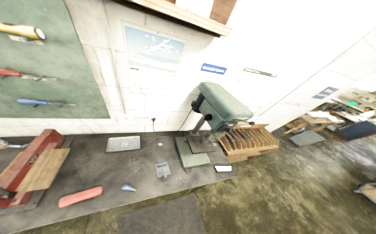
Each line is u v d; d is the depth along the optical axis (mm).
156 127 1217
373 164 3525
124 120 963
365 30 756
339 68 1043
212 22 448
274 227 1498
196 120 1276
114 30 482
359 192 2292
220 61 716
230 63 745
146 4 368
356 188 2484
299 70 948
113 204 700
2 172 684
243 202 1644
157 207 1342
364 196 2358
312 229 1599
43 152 753
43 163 707
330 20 648
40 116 738
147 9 428
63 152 784
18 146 799
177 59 645
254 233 1392
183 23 487
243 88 983
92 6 414
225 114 553
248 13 535
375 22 722
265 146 1646
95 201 690
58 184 707
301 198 1940
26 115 709
